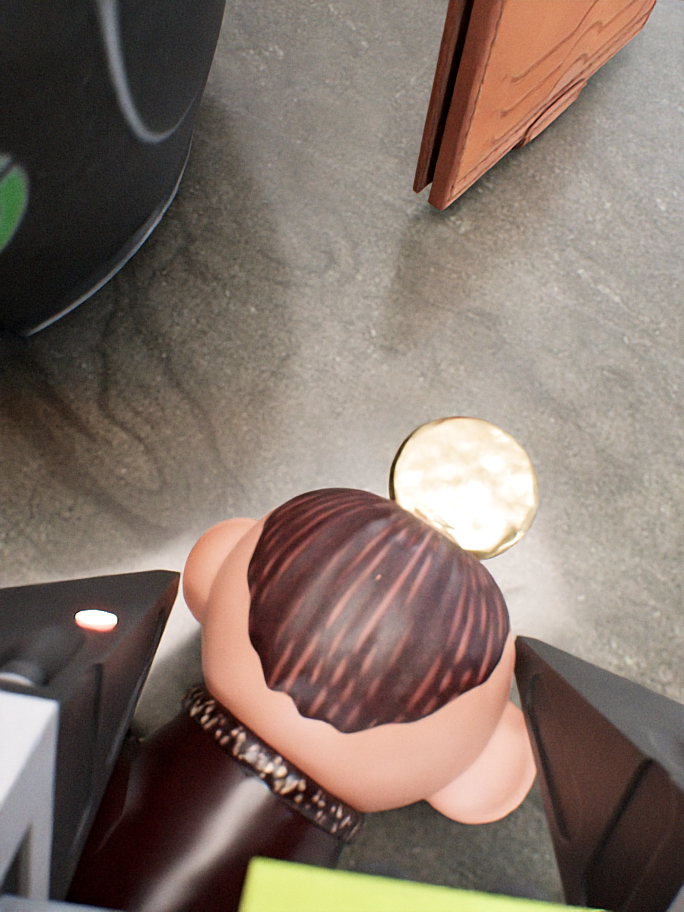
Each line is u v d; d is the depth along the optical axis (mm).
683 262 207
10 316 159
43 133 104
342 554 110
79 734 76
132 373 185
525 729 122
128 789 108
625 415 188
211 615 121
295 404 185
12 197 111
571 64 195
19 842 59
